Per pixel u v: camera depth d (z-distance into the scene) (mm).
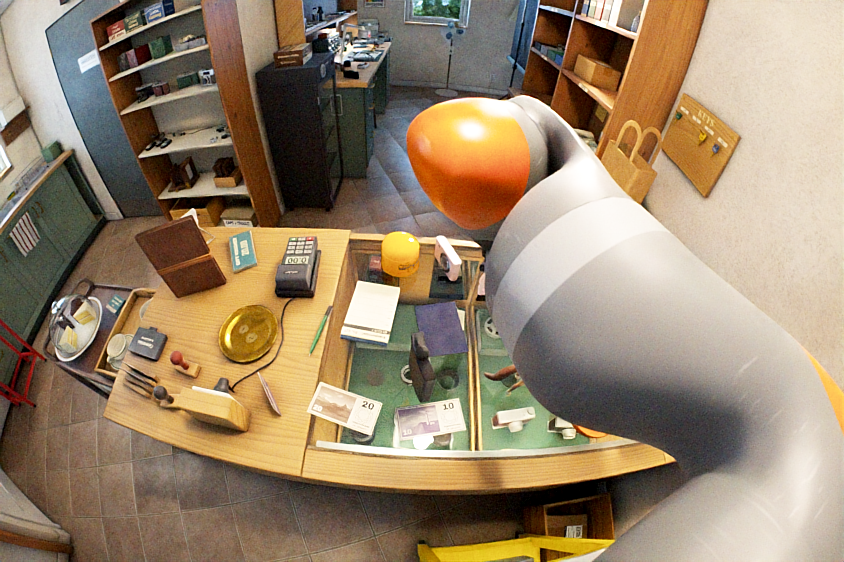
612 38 1117
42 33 744
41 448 1003
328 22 2080
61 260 1753
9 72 781
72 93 1267
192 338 668
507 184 270
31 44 751
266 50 1600
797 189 380
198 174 1938
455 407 610
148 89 1316
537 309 155
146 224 2291
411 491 979
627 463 521
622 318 123
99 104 1421
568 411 150
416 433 575
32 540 453
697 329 104
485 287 210
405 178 2689
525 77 1893
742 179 588
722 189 682
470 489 510
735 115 558
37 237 1411
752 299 575
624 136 1009
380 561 1052
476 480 520
